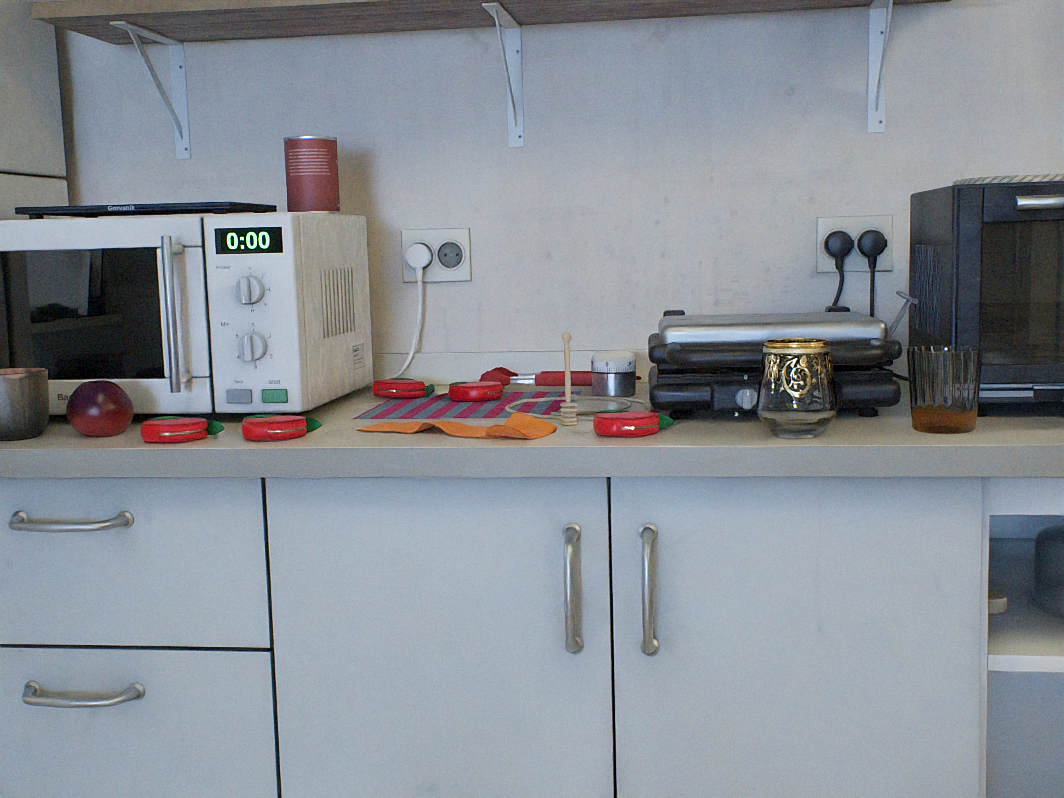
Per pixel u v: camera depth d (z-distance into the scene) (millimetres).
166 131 2013
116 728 1501
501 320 1977
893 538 1345
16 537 1487
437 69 1941
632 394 1770
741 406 1473
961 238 1438
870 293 1867
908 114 1854
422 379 1978
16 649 1505
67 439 1512
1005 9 1818
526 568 1406
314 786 1475
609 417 1404
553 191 1940
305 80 1972
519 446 1368
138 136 2020
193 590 1465
